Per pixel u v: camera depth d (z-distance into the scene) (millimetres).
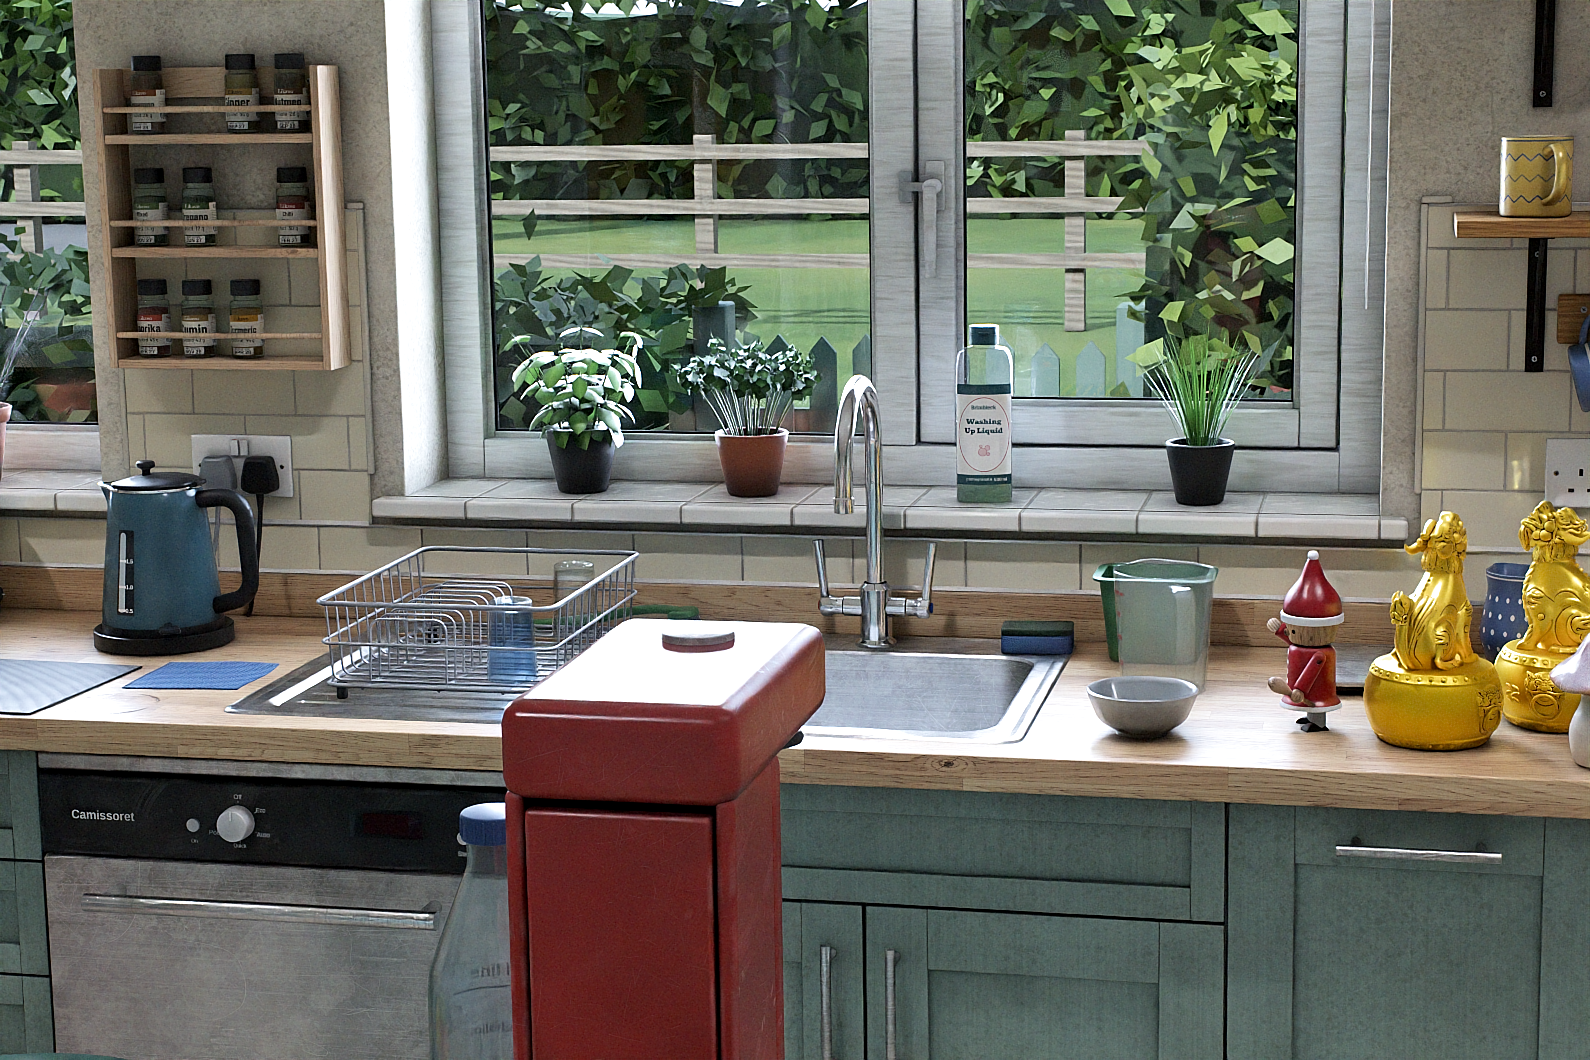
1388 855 2807
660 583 3583
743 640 1421
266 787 3114
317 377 3646
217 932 3163
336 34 3568
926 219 3564
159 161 3654
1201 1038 2930
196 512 3495
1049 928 2948
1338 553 3380
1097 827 2925
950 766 2902
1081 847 2932
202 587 3499
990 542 3477
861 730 3003
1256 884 2888
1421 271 3298
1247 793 2835
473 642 3536
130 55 3637
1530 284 3270
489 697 3209
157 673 3357
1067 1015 2968
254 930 3152
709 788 1272
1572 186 3254
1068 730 2998
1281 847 2875
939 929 2976
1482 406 3311
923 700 3397
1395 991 2882
